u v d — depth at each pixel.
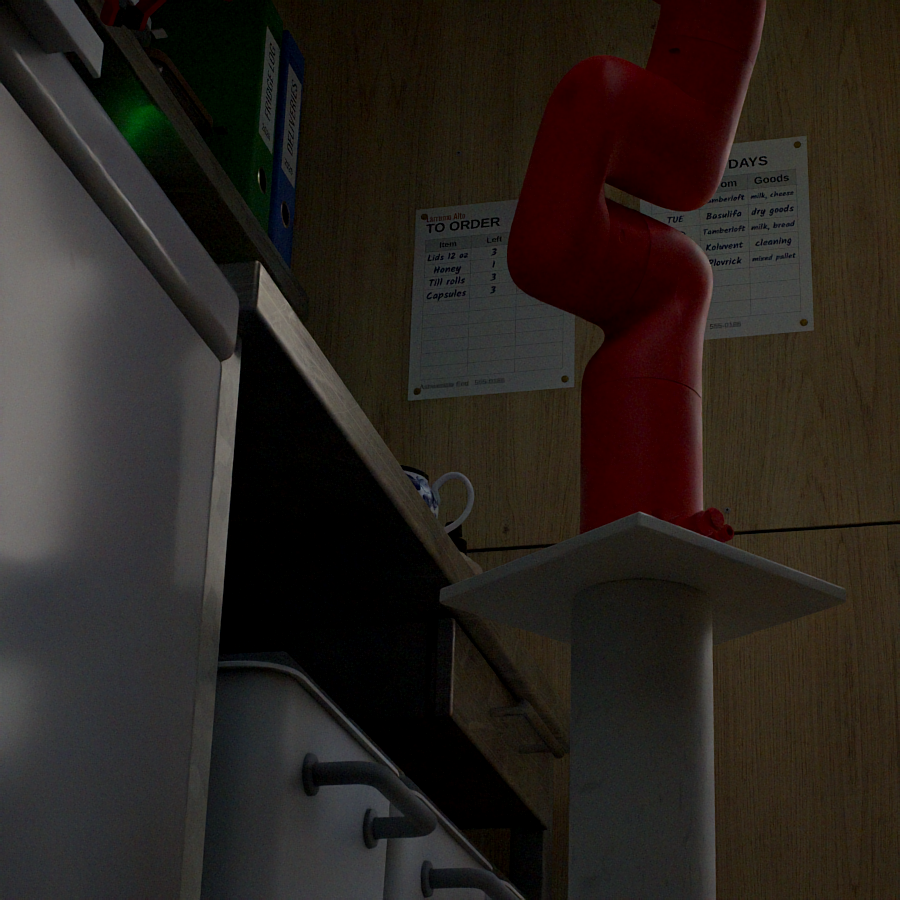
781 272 2.849
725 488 2.753
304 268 3.032
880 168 2.874
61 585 1.240
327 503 1.927
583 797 1.643
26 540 1.201
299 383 1.715
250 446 1.824
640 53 3.034
